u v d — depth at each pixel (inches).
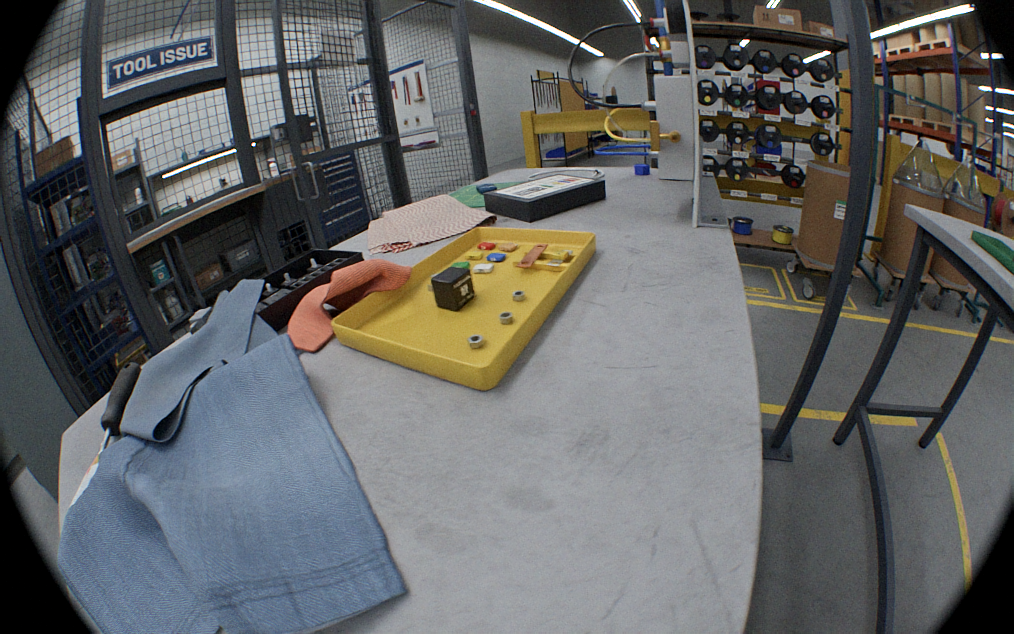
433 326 11.28
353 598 3.71
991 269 7.84
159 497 3.44
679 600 3.56
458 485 6.16
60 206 44.46
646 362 8.66
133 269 34.20
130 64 23.88
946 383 30.21
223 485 5.32
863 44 14.04
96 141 23.11
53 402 18.47
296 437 7.25
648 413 7.16
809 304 62.98
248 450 6.69
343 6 141.53
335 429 7.66
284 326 12.66
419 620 3.75
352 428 7.68
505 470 6.40
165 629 2.00
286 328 12.57
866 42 13.75
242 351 10.46
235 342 10.64
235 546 3.60
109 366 49.74
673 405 7.22
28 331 14.86
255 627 2.62
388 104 78.14
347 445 7.19
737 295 10.77
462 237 16.88
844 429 31.59
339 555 4.46
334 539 4.77
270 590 3.18
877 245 72.97
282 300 12.48
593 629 3.46
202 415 7.00
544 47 368.90
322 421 7.73
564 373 8.76
